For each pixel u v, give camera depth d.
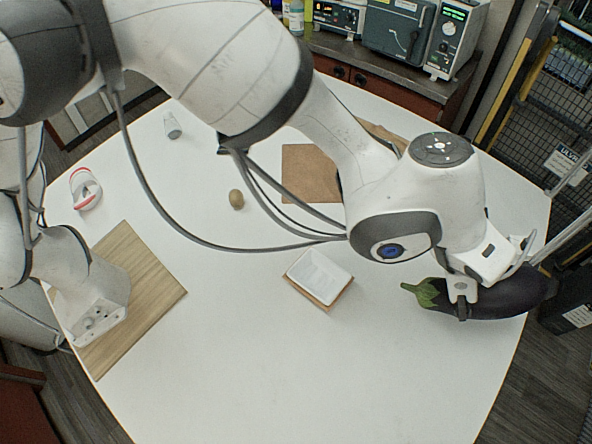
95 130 2.236
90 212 0.735
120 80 0.197
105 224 0.711
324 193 0.769
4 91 0.115
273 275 0.640
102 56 0.146
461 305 0.399
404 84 1.017
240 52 0.172
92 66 0.148
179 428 0.450
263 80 0.187
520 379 1.147
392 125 0.948
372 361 0.534
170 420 0.457
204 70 0.174
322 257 0.613
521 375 1.158
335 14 1.144
